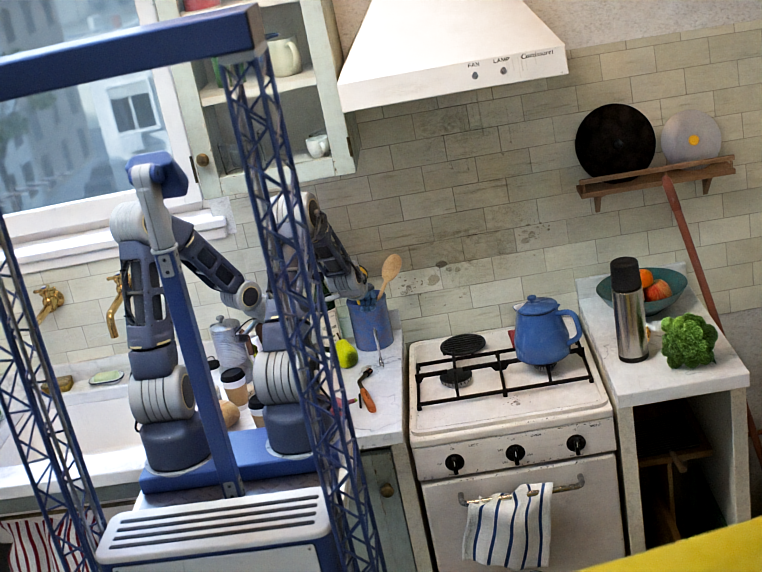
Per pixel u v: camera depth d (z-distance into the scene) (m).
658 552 1.200
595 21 2.712
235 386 2.683
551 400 2.556
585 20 2.711
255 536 1.830
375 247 2.954
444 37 2.361
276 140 1.561
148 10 2.780
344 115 2.511
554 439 2.513
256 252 2.966
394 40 2.378
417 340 3.058
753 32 2.706
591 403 2.495
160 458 2.134
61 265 2.979
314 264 1.750
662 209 2.896
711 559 1.168
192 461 2.145
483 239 2.939
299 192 1.705
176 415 2.111
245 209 2.920
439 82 2.344
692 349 2.425
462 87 2.347
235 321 2.834
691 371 2.460
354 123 2.743
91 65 1.522
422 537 2.631
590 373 2.604
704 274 2.965
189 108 2.505
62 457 1.815
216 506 1.949
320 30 2.430
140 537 1.891
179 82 2.481
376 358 2.871
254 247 2.961
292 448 2.112
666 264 2.950
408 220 2.923
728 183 2.863
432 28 2.377
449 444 2.525
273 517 1.874
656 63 2.745
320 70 2.466
